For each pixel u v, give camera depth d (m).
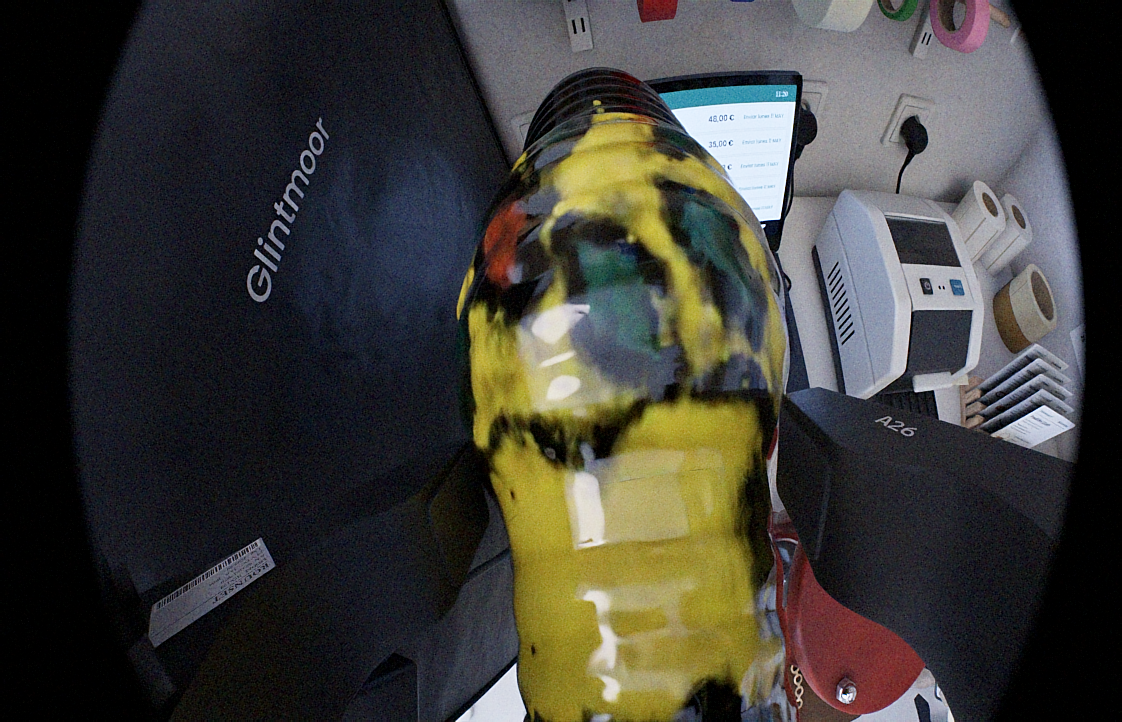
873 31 0.241
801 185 0.467
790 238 0.455
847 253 0.331
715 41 0.311
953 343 0.226
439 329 0.259
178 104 0.058
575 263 0.052
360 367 0.171
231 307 0.092
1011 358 0.275
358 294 0.171
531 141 0.130
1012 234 0.253
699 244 0.051
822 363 0.388
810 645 0.121
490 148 0.372
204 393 0.078
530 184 0.064
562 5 0.293
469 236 0.317
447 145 0.275
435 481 0.057
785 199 0.379
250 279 0.101
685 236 0.052
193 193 0.071
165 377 0.062
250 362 0.101
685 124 0.338
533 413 0.052
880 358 0.272
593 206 0.054
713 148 0.351
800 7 0.182
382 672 0.122
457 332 0.070
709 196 0.057
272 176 0.110
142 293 0.053
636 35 0.318
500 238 0.063
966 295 0.215
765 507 0.050
